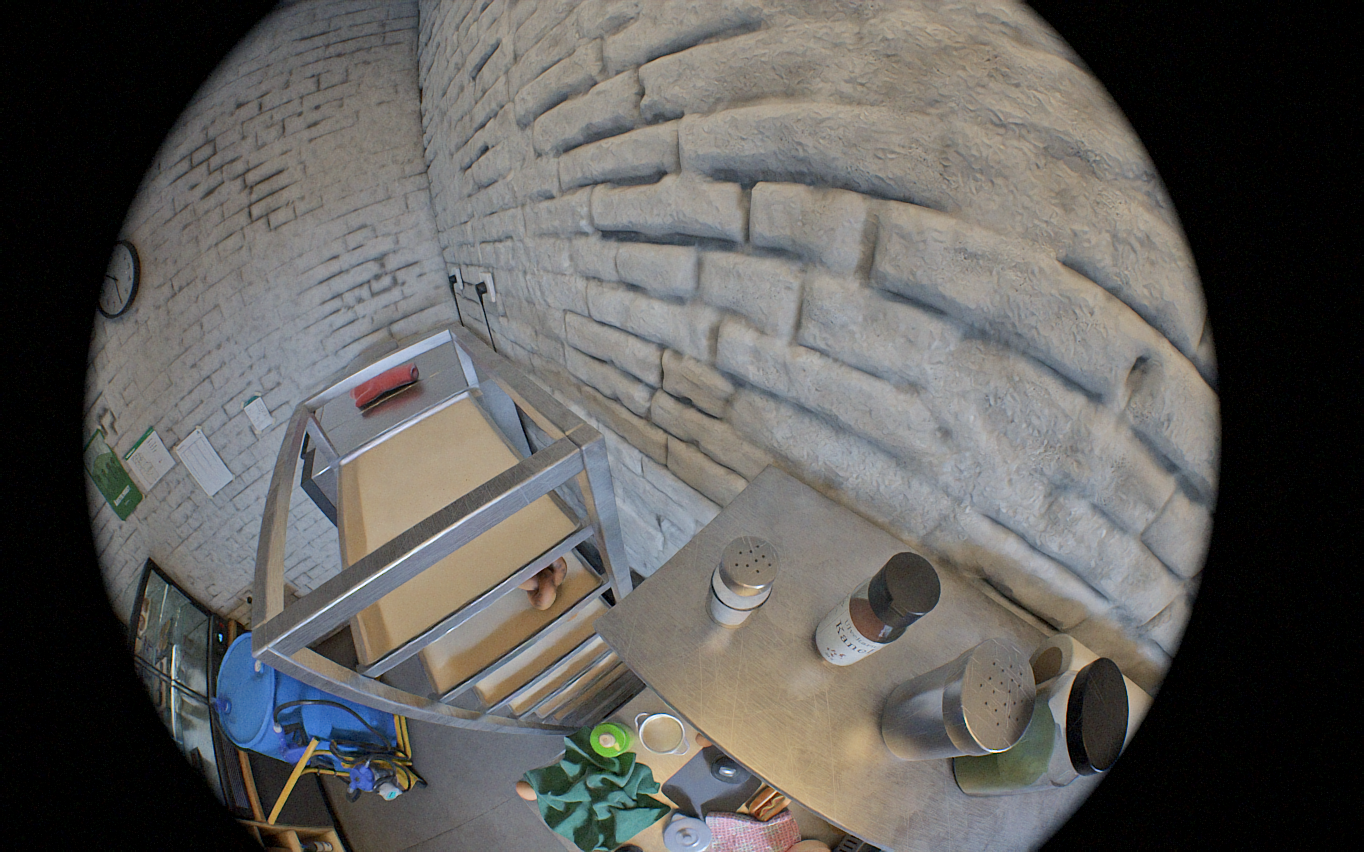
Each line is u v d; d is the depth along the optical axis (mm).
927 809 71
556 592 456
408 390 767
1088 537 100
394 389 781
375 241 874
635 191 310
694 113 218
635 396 513
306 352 840
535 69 288
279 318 691
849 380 251
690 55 174
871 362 228
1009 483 164
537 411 307
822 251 214
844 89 125
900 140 123
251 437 719
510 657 365
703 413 430
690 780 457
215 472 578
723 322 332
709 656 208
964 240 127
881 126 126
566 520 379
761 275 269
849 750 133
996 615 174
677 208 286
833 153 161
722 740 156
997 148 76
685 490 544
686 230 297
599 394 615
